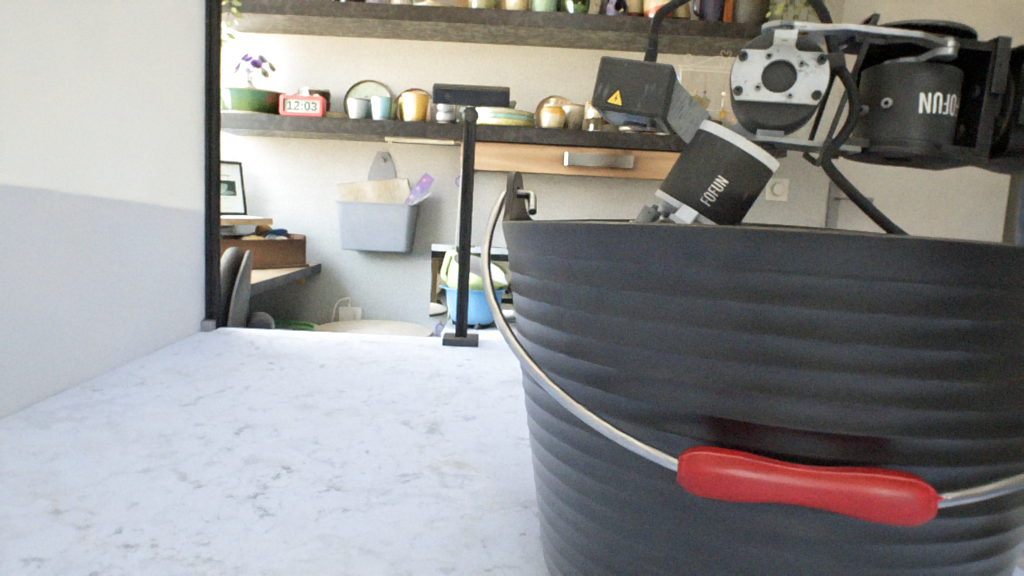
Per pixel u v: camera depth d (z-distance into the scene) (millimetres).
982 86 379
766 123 392
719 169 396
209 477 537
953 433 260
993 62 373
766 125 394
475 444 646
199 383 800
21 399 669
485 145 2159
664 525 304
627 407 302
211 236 1104
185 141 1012
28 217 668
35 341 687
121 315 854
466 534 468
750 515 282
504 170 2169
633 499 312
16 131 643
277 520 472
